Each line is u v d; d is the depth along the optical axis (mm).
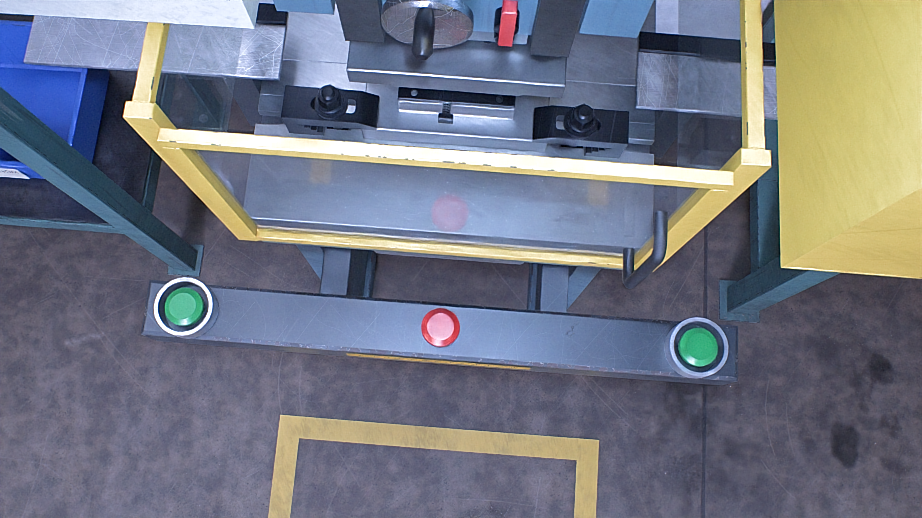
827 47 426
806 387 1559
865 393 1558
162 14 520
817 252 432
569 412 1543
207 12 514
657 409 1546
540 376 1558
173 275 1595
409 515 1495
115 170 1330
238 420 1532
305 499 1500
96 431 1523
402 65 669
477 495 1505
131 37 782
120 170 1330
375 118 782
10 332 1565
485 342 869
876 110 369
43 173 1042
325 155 538
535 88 675
